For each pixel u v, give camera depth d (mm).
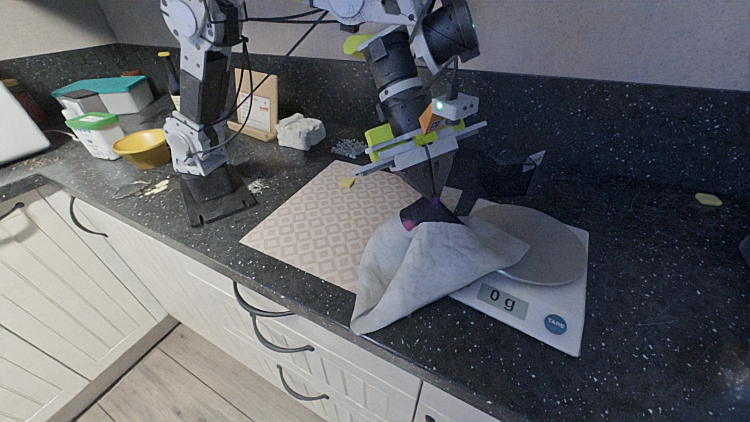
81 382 996
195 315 956
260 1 847
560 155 685
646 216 539
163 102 1207
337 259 476
